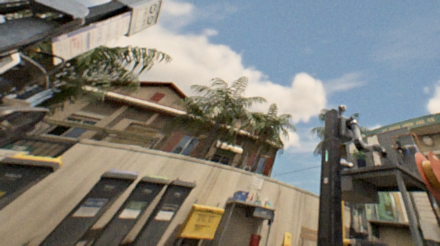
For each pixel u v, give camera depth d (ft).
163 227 12.035
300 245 17.290
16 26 3.705
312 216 19.008
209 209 13.620
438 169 5.546
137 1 5.183
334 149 5.860
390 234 13.394
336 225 4.689
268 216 15.234
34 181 10.109
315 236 18.371
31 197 11.737
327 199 5.097
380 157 7.960
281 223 17.109
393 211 13.807
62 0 3.907
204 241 14.012
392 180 6.584
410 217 5.038
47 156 15.861
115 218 11.409
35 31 3.775
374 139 8.563
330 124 6.653
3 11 3.616
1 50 3.227
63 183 12.334
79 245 11.713
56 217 11.771
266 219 15.503
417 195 13.134
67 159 12.787
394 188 6.946
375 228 14.001
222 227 14.791
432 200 6.021
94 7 4.508
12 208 11.395
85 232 10.875
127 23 5.197
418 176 6.150
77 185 12.501
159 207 12.240
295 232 17.477
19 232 11.193
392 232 13.353
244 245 15.084
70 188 12.354
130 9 4.980
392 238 13.226
